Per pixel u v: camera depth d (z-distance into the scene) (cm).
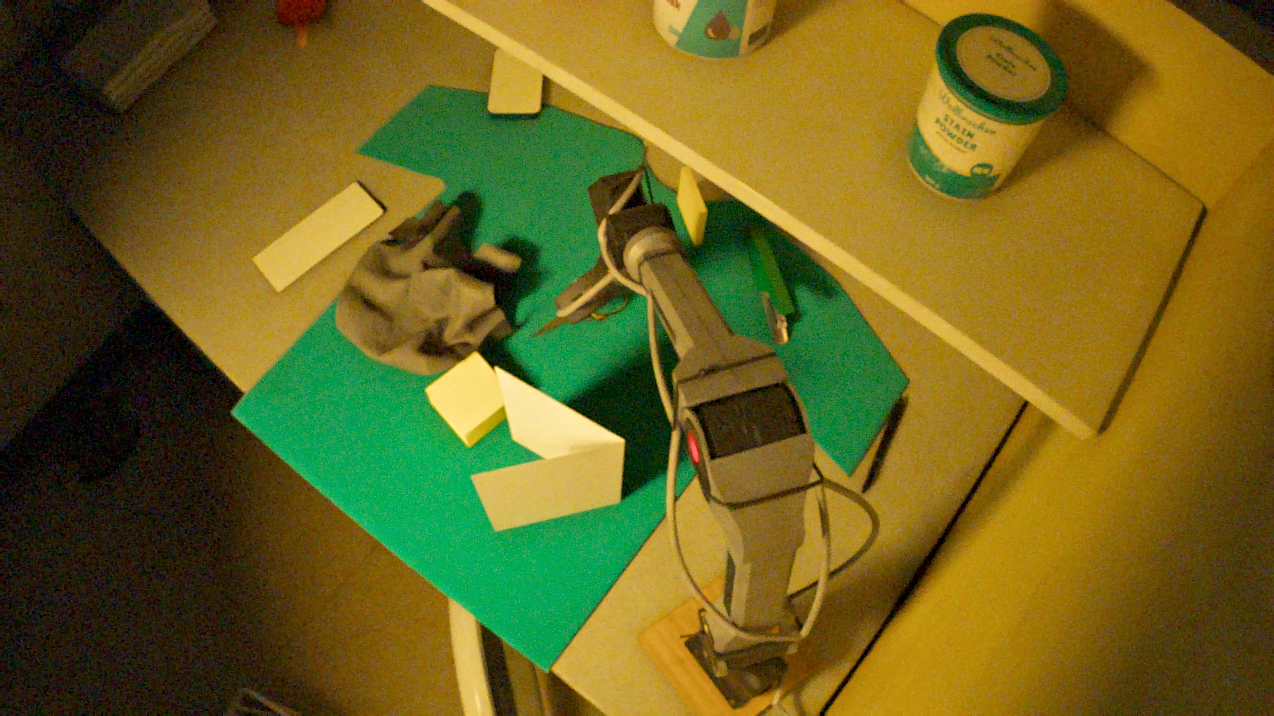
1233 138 68.2
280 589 186.9
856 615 100.6
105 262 185.6
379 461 106.2
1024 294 70.1
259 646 181.3
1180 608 33.5
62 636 178.3
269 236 119.4
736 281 118.4
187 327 113.1
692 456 68.1
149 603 183.4
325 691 178.1
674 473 71.1
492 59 134.1
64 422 200.6
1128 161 76.9
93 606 181.9
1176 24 64.7
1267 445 34.7
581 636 98.7
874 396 112.0
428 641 184.0
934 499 106.8
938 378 113.7
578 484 94.8
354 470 105.4
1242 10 34.2
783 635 81.1
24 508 190.5
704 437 64.2
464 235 120.0
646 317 115.7
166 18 129.3
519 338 113.8
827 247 72.0
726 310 116.5
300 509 194.8
